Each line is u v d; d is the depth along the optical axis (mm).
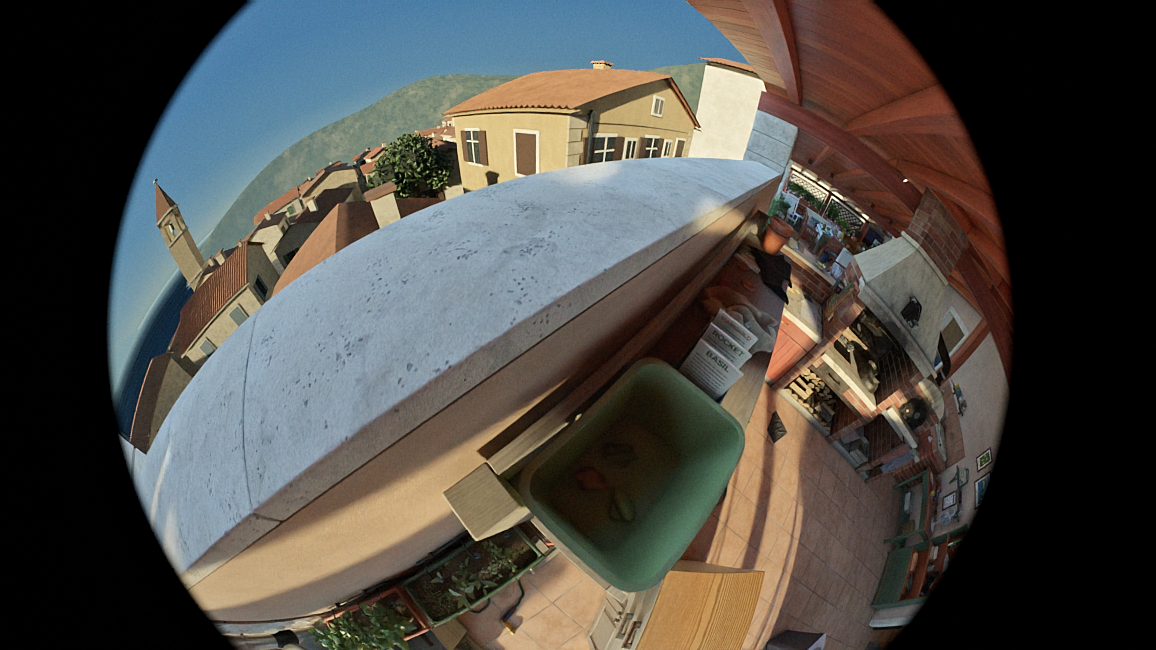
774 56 381
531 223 270
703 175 544
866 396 1163
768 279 629
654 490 291
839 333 1326
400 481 175
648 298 357
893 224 1853
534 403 283
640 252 244
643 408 331
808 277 1818
